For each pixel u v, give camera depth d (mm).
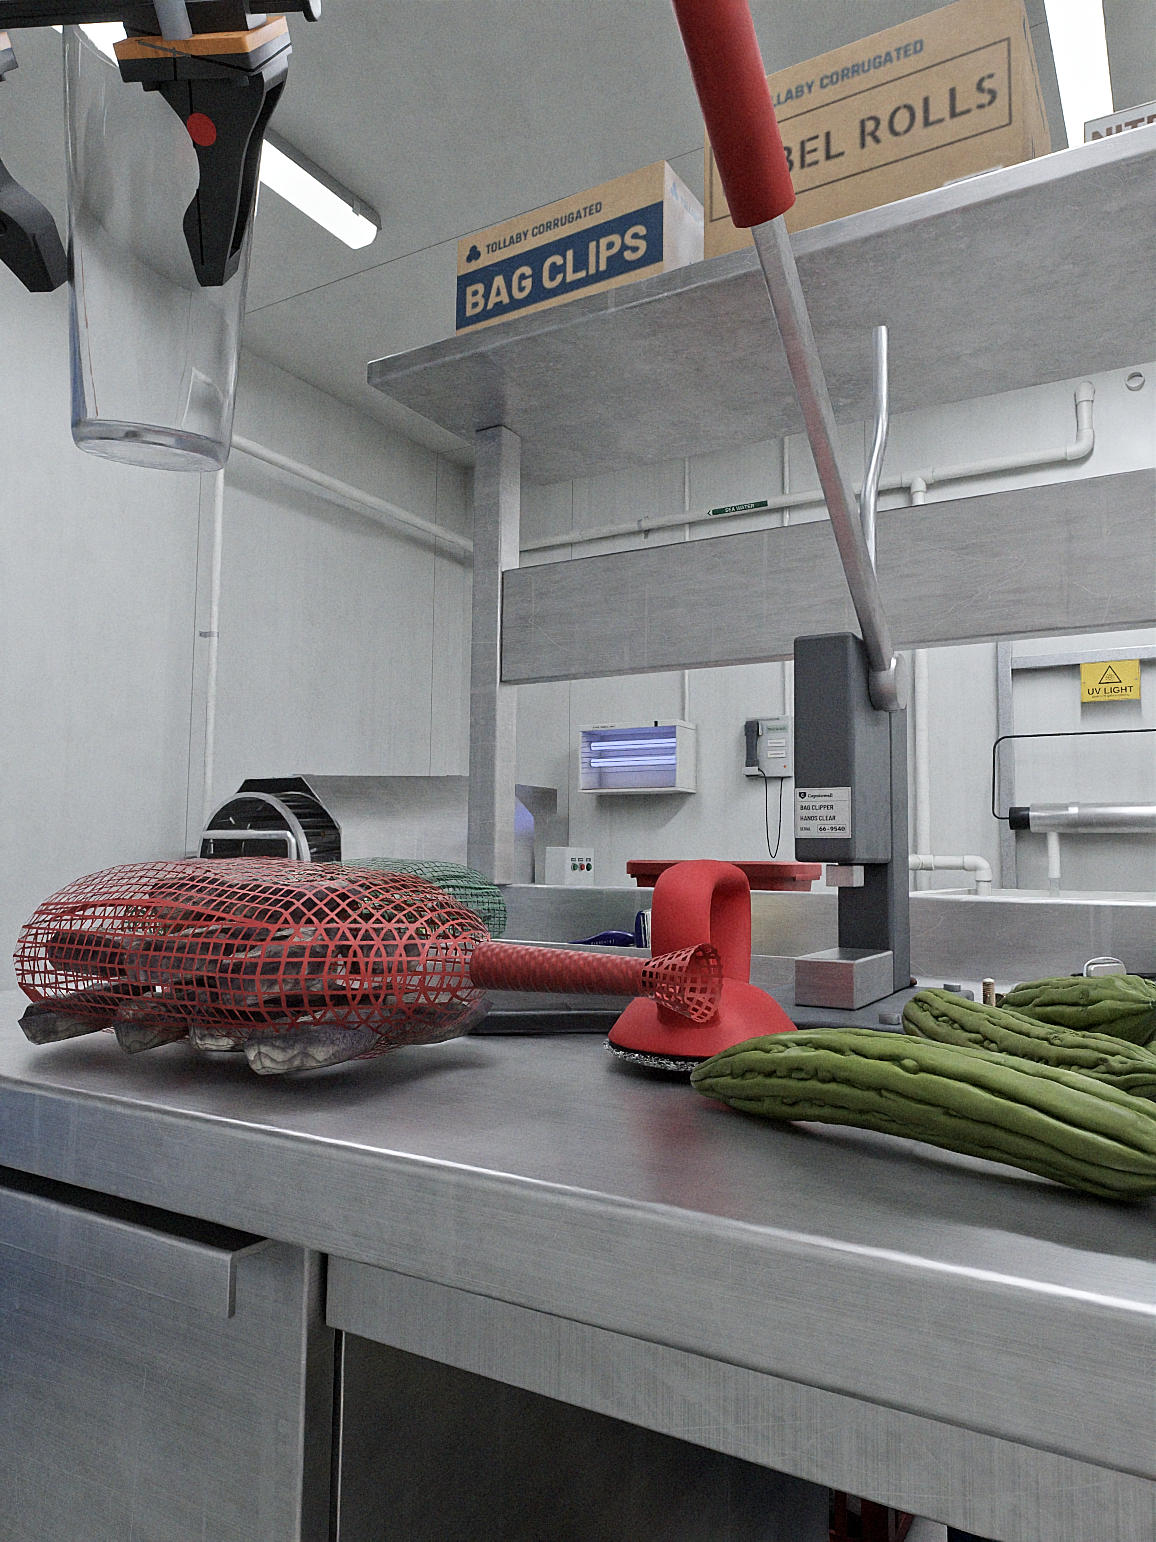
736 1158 354
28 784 2815
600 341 1009
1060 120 2393
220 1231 412
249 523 3509
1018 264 872
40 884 2836
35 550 2852
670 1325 298
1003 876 3295
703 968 463
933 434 3555
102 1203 443
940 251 854
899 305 938
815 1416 313
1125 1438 240
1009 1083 331
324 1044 453
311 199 2576
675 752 3948
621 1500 615
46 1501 478
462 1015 527
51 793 2871
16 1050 532
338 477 3887
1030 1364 251
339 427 3900
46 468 2887
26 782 2811
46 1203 447
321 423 3819
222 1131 396
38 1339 489
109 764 3028
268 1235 381
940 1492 294
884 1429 303
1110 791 3202
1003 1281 256
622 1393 345
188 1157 404
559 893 1148
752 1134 385
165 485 3224
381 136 2471
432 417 1188
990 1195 318
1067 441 3338
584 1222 315
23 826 2800
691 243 1067
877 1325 269
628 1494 623
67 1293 481
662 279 930
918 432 3582
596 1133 384
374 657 4030
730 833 3824
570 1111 417
